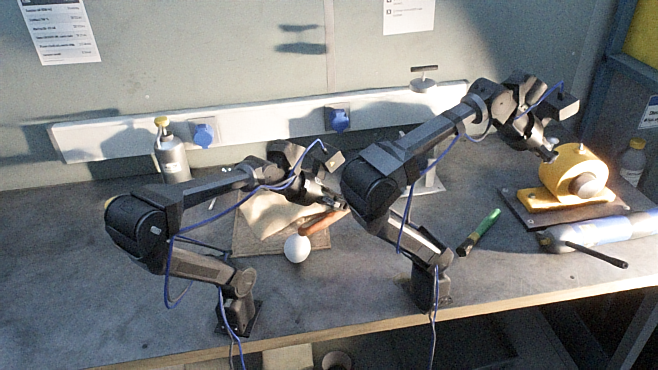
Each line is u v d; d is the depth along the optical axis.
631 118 1.625
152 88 1.314
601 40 1.511
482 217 1.247
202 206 1.328
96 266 1.149
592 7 1.396
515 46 1.428
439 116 0.798
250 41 1.284
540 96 0.856
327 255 1.152
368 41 1.341
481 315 1.858
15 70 1.225
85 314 1.030
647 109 1.613
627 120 1.628
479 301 1.021
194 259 0.803
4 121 1.298
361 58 1.367
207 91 1.346
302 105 1.384
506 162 1.454
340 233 1.215
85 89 1.284
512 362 1.661
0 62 1.207
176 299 0.813
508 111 0.833
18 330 1.001
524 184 1.332
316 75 1.374
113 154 1.373
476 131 1.588
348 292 1.054
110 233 0.701
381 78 1.415
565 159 1.177
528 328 1.806
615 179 1.363
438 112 1.477
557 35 1.430
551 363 1.683
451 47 1.394
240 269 0.913
